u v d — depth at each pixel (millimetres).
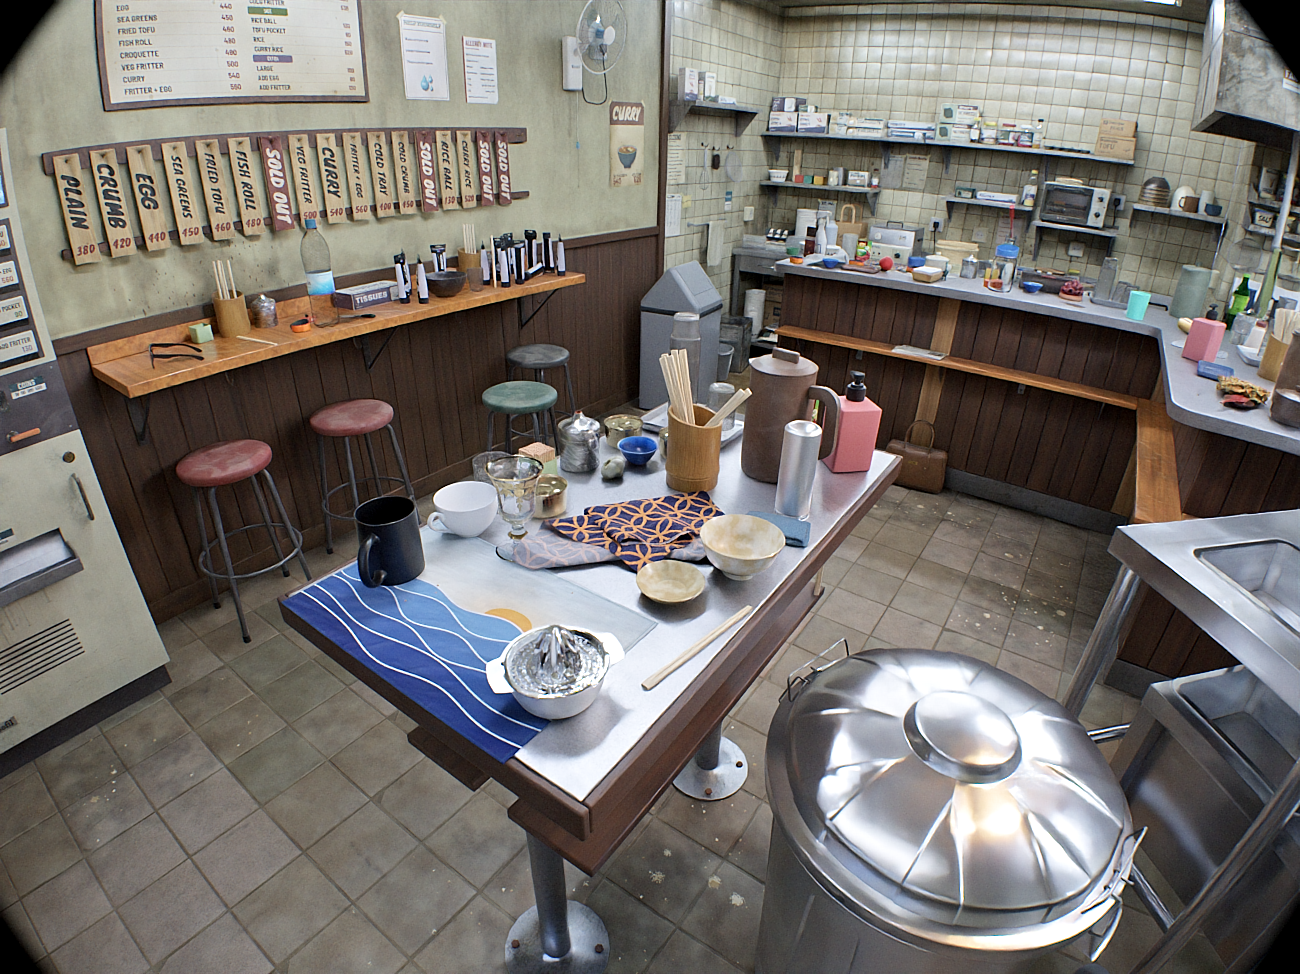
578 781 641
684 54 3617
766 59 4327
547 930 1239
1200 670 1830
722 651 811
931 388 3084
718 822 1611
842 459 1237
